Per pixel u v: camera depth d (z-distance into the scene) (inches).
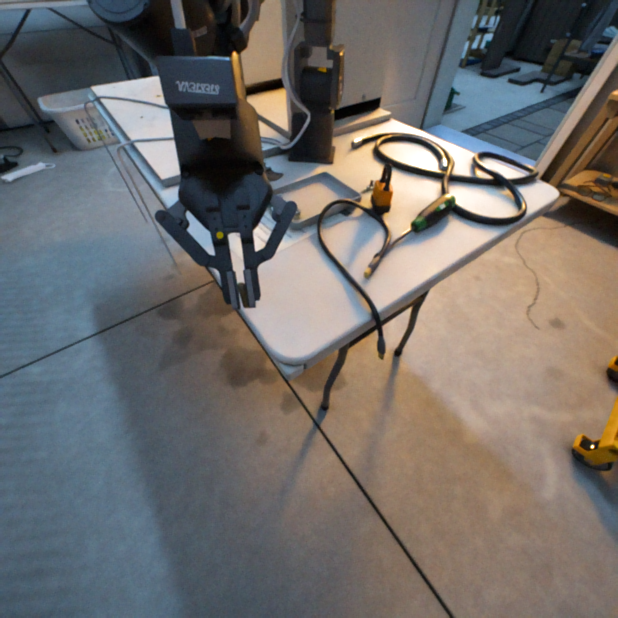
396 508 28.93
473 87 119.15
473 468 31.21
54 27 80.87
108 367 38.52
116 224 58.55
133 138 25.12
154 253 53.02
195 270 50.27
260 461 31.53
